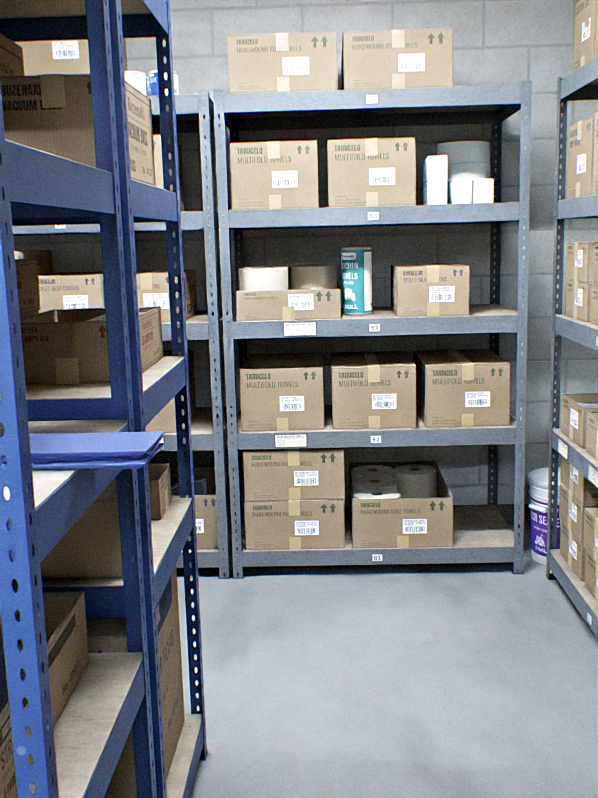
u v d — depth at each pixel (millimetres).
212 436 3675
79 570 1813
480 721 2617
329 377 4286
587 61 3120
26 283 2142
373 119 4018
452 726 2595
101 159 1565
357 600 3516
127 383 1602
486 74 4025
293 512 3733
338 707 2717
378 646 3115
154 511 2175
